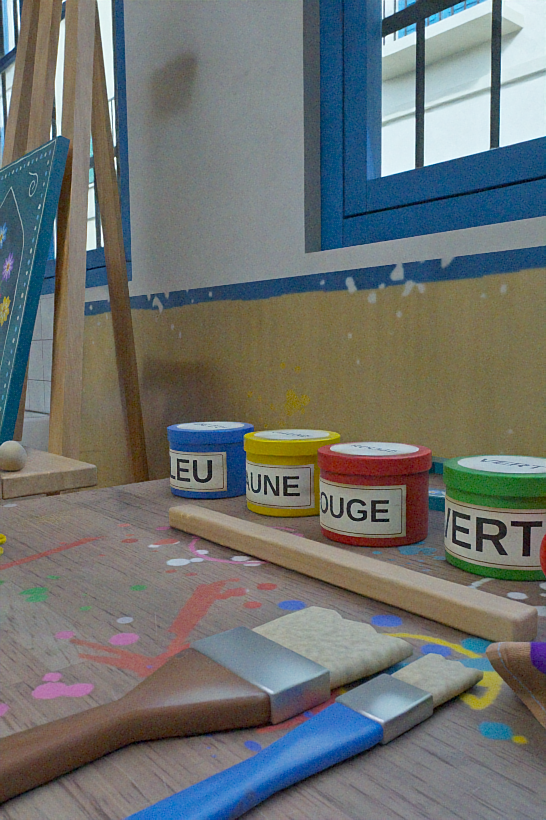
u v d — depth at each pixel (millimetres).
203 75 1152
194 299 1218
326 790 223
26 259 923
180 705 253
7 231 1001
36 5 1091
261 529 478
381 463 478
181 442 647
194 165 1190
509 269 755
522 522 410
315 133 997
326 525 508
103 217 1116
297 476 570
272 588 408
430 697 264
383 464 478
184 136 1206
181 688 265
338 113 970
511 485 408
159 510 606
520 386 755
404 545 491
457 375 815
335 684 282
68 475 790
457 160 830
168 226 1265
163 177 1266
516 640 321
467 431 810
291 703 266
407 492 487
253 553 467
